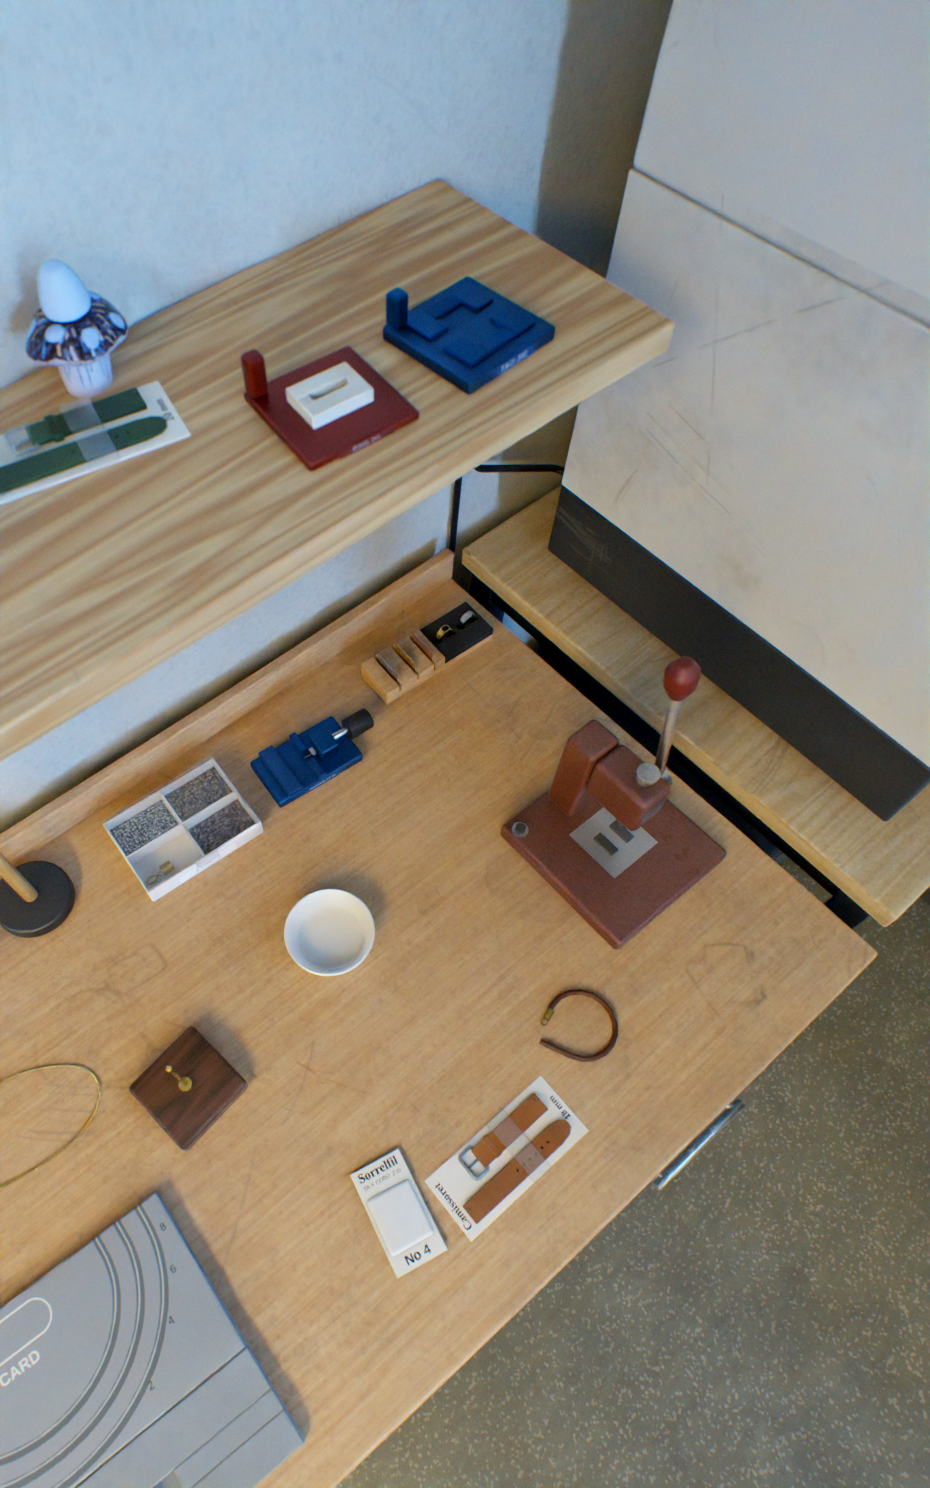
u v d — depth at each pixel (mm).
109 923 836
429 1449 1274
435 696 948
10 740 445
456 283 579
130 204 530
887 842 830
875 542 665
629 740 914
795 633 780
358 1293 686
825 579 722
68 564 486
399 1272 688
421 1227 700
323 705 947
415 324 555
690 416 736
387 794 893
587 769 769
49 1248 707
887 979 1578
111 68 476
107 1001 800
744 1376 1304
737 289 636
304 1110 751
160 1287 681
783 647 801
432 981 800
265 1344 672
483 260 607
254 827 856
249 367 516
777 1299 1350
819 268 585
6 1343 666
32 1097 763
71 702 454
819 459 663
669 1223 1405
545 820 851
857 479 647
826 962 799
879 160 527
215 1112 735
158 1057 759
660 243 663
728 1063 760
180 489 510
